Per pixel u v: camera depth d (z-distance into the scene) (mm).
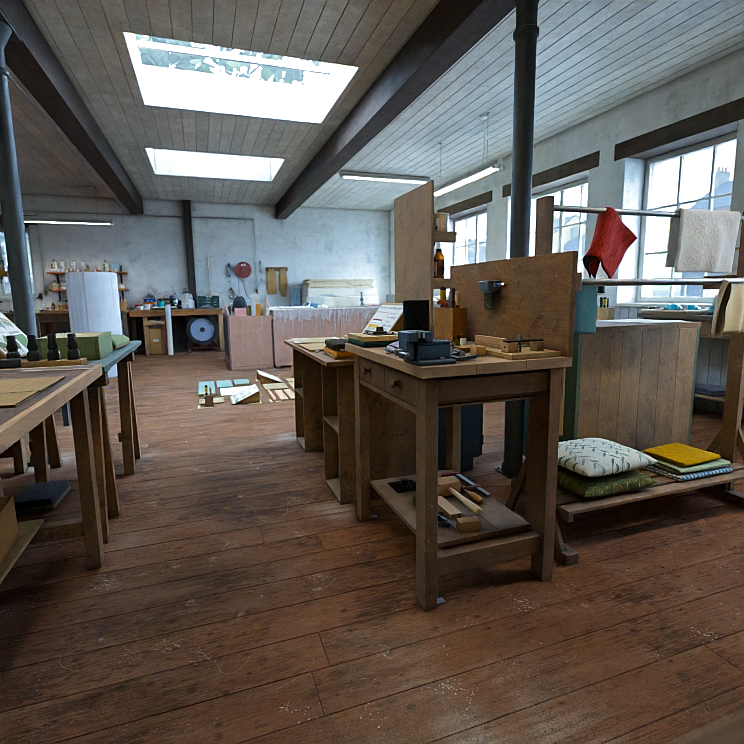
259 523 2277
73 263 8939
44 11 3173
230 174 7764
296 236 10306
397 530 2191
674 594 1700
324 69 4803
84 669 1397
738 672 1350
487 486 2672
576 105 4912
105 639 1518
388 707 1253
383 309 3182
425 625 1560
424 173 7595
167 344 9531
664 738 1154
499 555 1719
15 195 2913
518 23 2482
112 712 1250
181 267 9626
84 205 8928
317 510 2406
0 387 1405
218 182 7983
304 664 1403
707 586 1743
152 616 1624
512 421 2770
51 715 1244
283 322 7105
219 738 1172
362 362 2110
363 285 10344
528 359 1592
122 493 2654
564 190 6130
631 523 2222
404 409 2511
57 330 9052
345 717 1225
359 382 2170
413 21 3356
